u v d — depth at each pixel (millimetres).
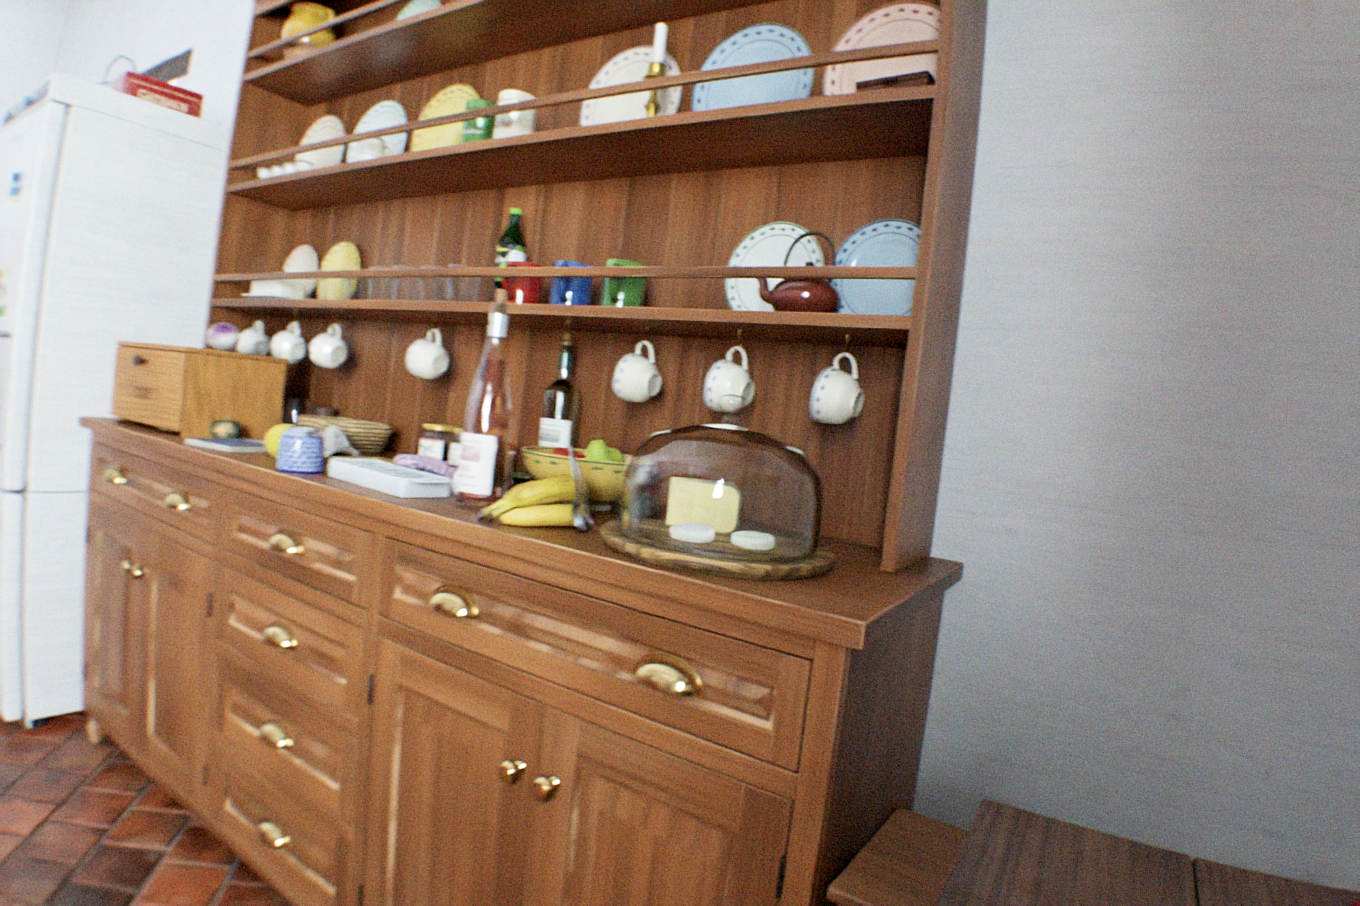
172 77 2831
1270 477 998
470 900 1067
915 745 1185
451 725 1098
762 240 1401
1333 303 958
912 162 1271
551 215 1692
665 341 1521
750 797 838
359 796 1203
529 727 1012
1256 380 1011
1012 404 1189
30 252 1759
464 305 1508
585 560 938
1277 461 993
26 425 1803
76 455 1921
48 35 3738
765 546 965
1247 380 1017
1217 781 1012
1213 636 1028
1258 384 1009
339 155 2092
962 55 1080
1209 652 1029
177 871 1447
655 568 891
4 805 1491
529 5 1526
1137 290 1097
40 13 3668
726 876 859
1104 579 1110
